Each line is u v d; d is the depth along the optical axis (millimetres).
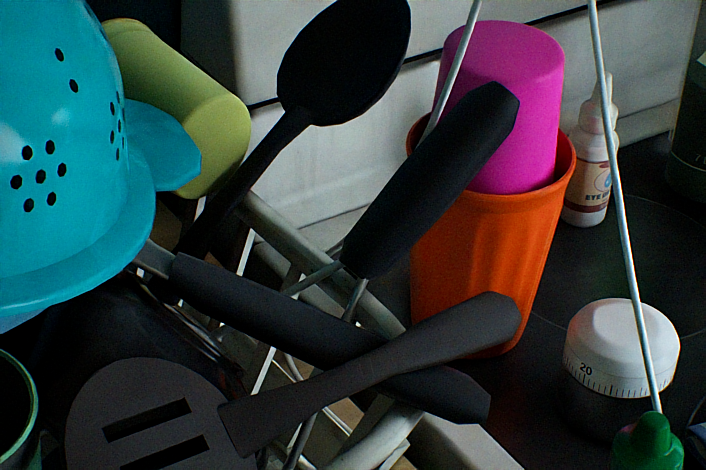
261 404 748
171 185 821
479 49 943
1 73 690
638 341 962
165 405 733
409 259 1109
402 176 852
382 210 850
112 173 755
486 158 855
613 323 973
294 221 1127
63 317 741
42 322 742
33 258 709
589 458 976
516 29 963
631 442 736
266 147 917
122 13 1120
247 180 909
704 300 1095
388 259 848
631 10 1237
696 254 1133
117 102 760
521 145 944
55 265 720
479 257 979
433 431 987
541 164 960
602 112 770
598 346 960
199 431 730
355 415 996
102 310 746
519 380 1024
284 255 888
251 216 902
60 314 742
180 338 762
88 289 725
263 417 747
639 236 1145
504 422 995
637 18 1244
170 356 746
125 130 780
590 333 967
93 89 736
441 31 1139
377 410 852
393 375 776
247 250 921
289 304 787
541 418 999
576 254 1125
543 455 975
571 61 1224
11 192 692
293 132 921
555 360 1040
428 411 787
